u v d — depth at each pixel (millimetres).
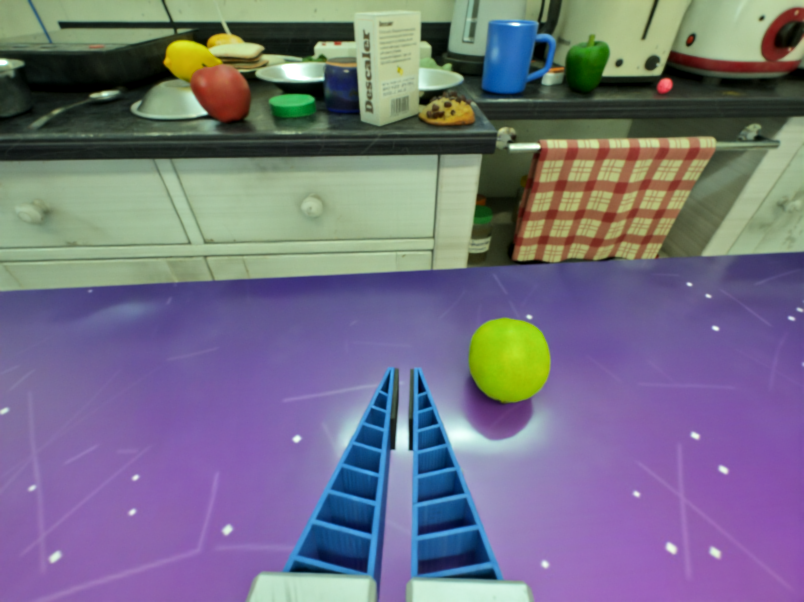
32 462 279
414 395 151
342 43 828
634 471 277
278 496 262
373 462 128
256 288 439
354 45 804
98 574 227
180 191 528
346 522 114
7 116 500
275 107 508
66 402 319
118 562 232
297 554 94
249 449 288
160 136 454
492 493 264
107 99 559
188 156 470
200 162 503
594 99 603
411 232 594
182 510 255
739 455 286
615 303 421
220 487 266
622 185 644
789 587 224
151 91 520
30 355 359
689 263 482
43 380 336
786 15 617
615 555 236
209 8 863
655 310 413
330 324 393
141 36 701
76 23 858
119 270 610
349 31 897
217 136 457
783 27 622
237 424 304
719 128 802
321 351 364
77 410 313
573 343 374
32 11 849
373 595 83
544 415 312
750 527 248
